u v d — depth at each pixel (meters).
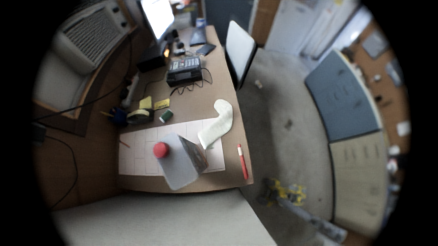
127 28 0.267
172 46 0.585
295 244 0.659
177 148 0.176
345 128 0.741
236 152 0.362
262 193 0.945
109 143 0.318
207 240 0.119
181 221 0.183
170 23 0.532
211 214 0.217
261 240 0.100
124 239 0.076
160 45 0.461
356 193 0.432
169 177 0.160
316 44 1.305
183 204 0.286
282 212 0.857
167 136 0.182
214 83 0.454
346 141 0.711
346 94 0.645
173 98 0.430
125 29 0.257
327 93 0.954
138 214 0.182
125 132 0.381
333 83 0.807
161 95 0.438
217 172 0.342
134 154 0.350
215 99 0.427
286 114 1.226
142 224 0.142
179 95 0.435
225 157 0.357
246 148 0.367
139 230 0.118
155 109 0.412
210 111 0.410
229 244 0.106
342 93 0.703
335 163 0.878
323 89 1.008
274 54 1.665
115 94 0.363
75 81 0.132
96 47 0.148
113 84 0.339
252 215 0.184
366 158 0.400
